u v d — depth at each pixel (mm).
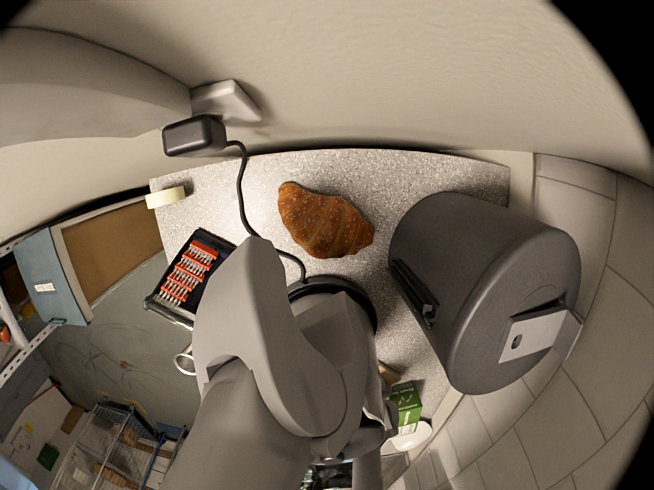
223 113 124
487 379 178
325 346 165
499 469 214
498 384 184
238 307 113
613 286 76
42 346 2169
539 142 121
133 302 1547
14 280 696
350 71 87
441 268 193
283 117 192
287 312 117
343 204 270
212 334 130
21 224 341
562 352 113
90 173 217
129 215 854
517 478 160
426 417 545
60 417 2558
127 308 1582
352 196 297
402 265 271
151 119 76
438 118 162
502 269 125
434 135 260
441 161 259
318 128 265
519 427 208
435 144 357
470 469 300
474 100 91
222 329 122
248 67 78
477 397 352
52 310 587
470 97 88
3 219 168
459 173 262
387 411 334
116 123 64
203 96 90
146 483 1993
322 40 56
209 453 79
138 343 1758
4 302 449
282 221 300
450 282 176
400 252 286
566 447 93
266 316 107
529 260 117
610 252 78
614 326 70
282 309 116
